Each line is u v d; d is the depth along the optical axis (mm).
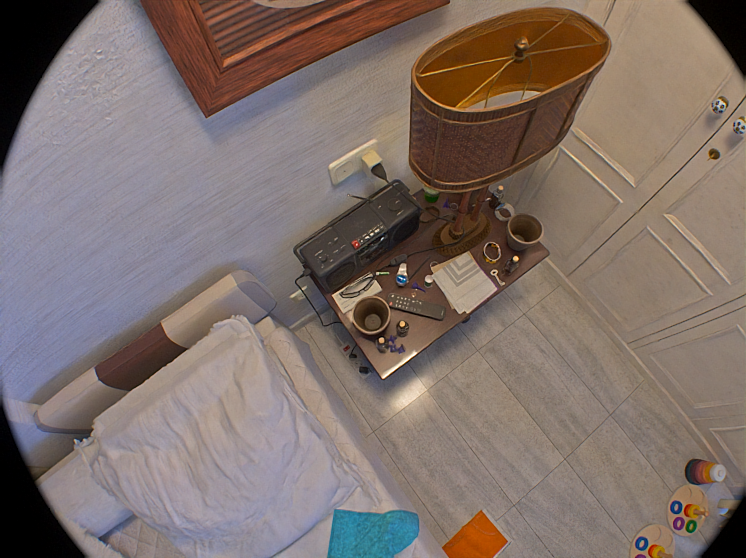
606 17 842
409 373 1616
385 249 1162
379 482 989
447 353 1645
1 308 595
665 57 779
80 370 921
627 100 947
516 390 1579
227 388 827
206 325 967
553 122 667
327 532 925
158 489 736
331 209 1114
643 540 1316
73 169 529
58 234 594
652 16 737
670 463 1436
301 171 901
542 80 814
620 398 1550
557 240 1599
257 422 798
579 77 571
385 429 1533
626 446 1474
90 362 927
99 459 770
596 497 1405
